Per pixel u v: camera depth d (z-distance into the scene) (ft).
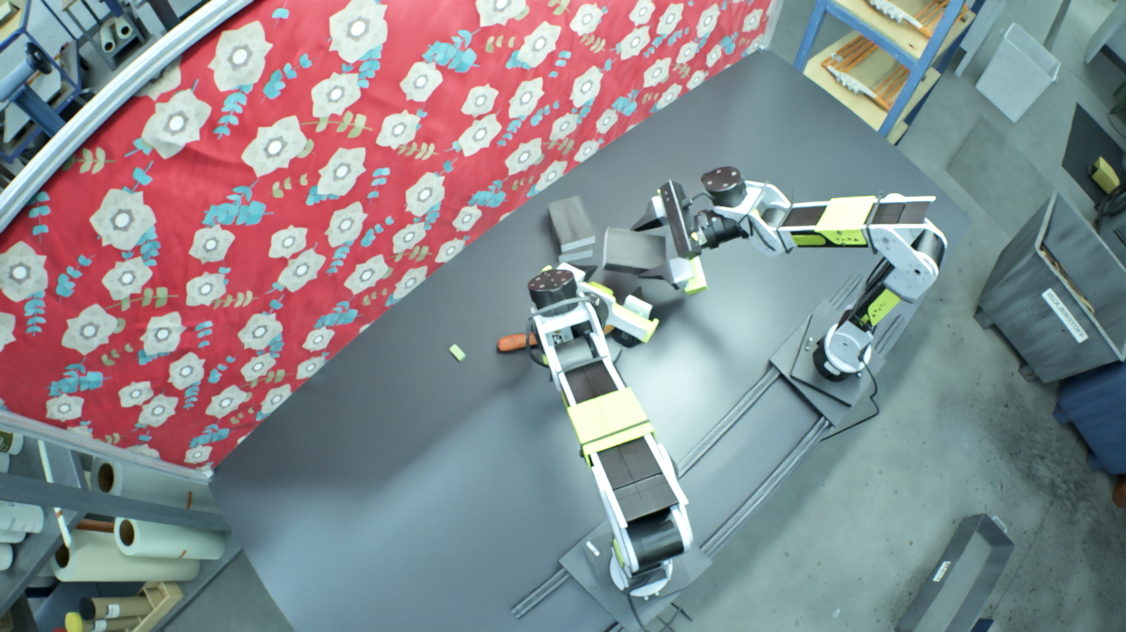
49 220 1.151
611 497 1.505
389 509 2.944
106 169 1.258
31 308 1.247
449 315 3.401
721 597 4.957
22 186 0.957
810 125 4.032
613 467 1.611
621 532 1.563
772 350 3.312
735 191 2.518
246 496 2.925
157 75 1.208
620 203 3.707
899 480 5.349
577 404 1.894
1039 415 5.549
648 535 1.547
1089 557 4.693
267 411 3.102
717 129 3.978
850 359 2.832
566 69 2.899
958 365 5.854
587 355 2.122
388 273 3.145
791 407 3.175
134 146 1.307
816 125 4.035
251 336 2.535
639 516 1.431
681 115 4.027
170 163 1.491
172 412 2.335
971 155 7.226
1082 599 4.472
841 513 5.244
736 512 2.886
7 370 1.252
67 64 7.769
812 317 3.249
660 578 2.429
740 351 3.311
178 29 1.148
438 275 3.506
